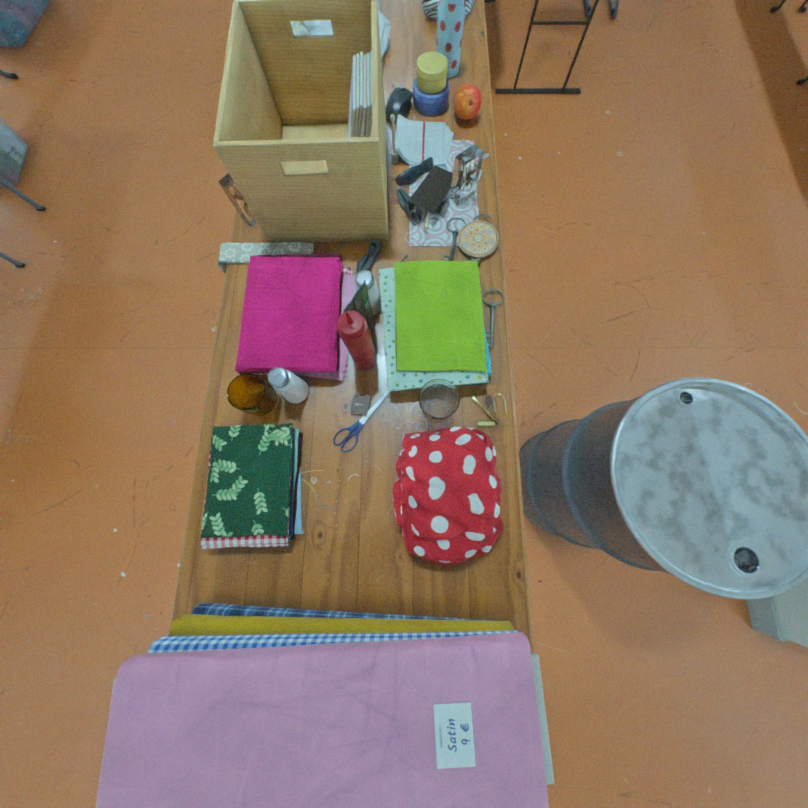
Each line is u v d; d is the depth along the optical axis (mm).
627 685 1225
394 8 1002
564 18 2089
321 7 670
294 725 418
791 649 1250
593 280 1635
